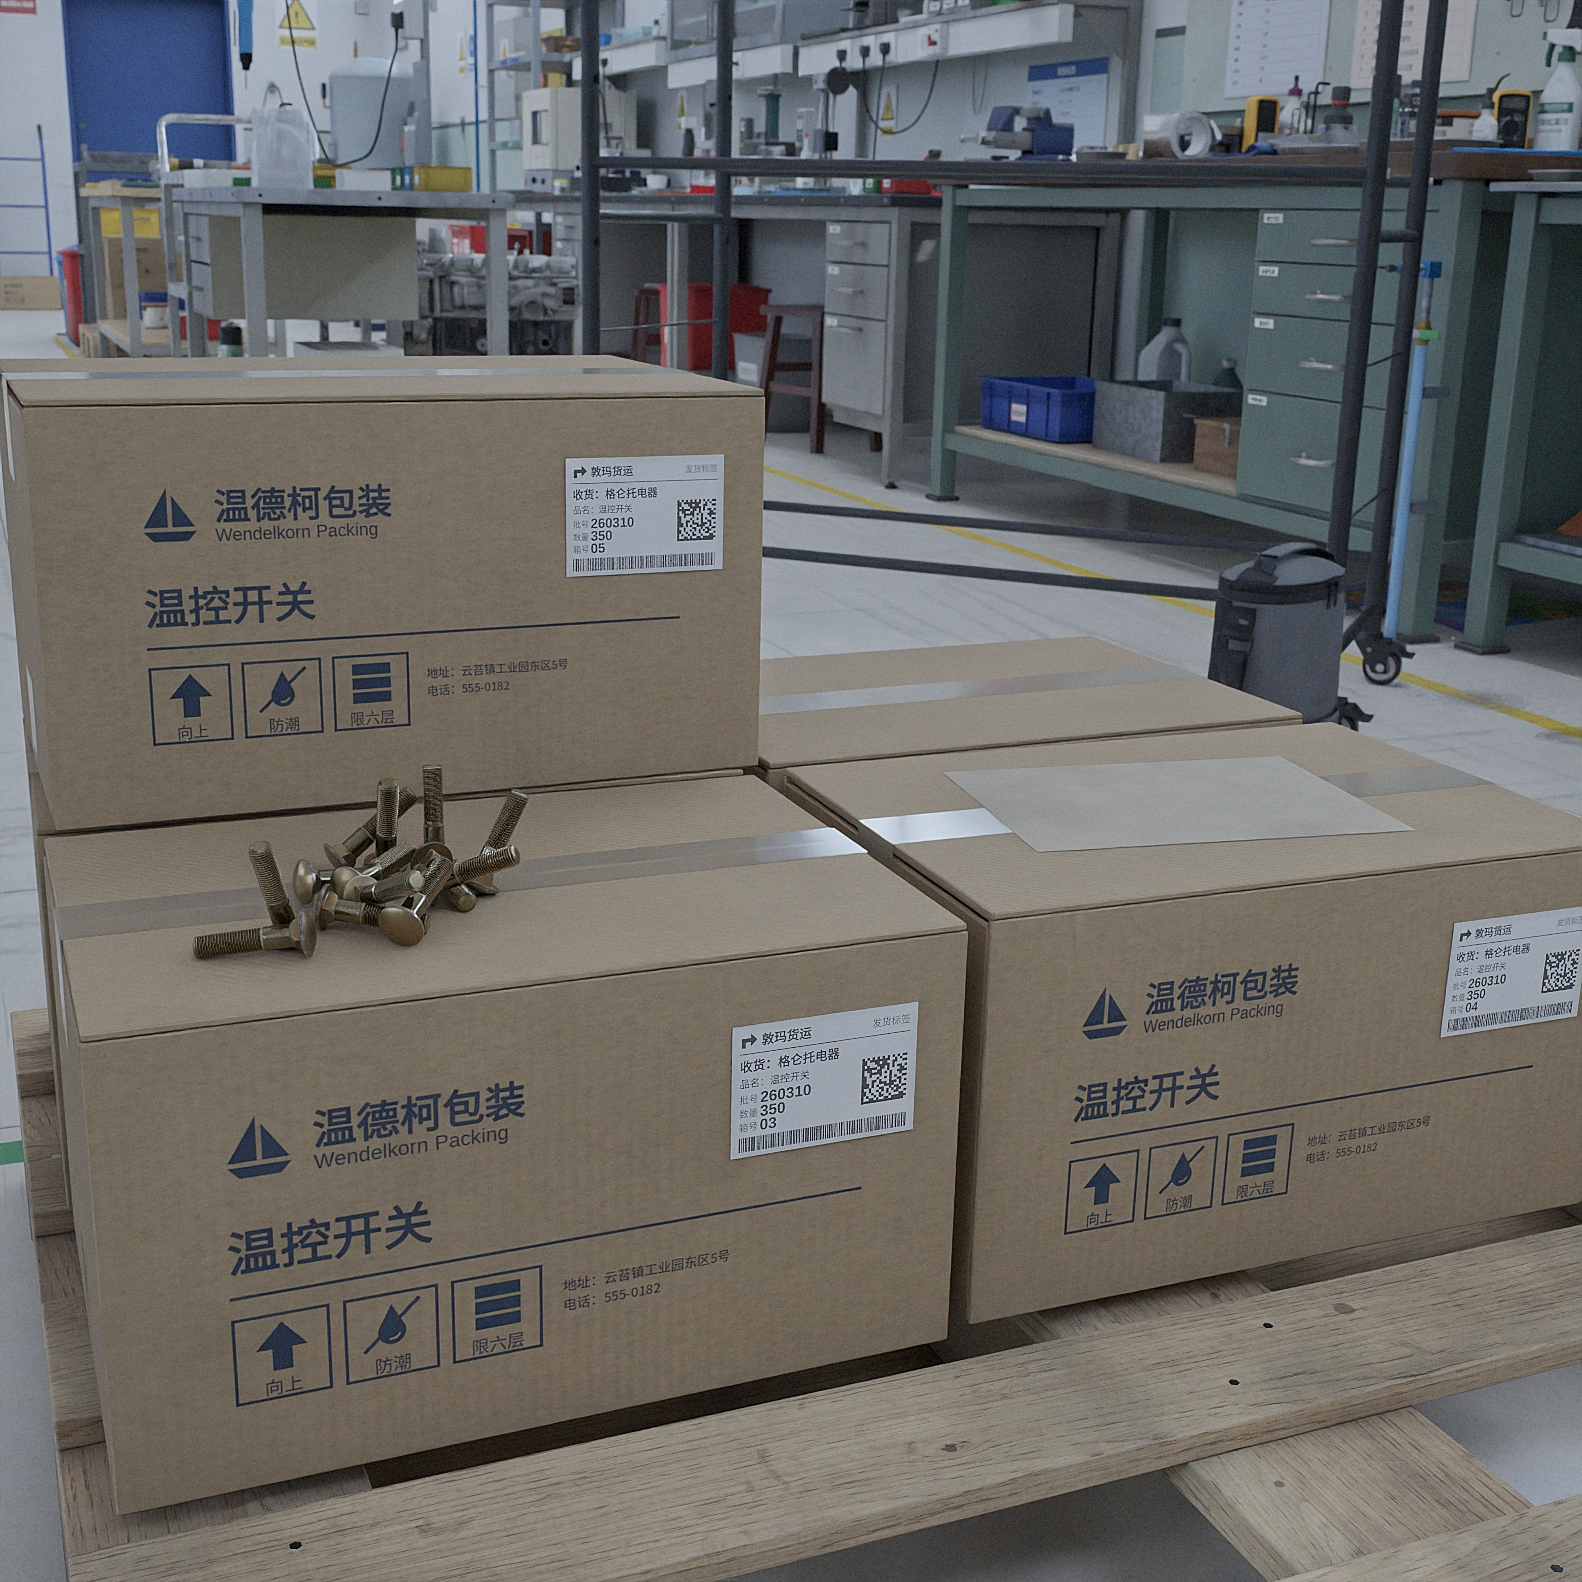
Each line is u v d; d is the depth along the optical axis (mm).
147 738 1110
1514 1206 1210
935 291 5416
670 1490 935
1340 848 1133
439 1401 954
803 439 6642
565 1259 960
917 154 6678
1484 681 3304
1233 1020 1090
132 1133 860
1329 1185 1149
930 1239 1042
